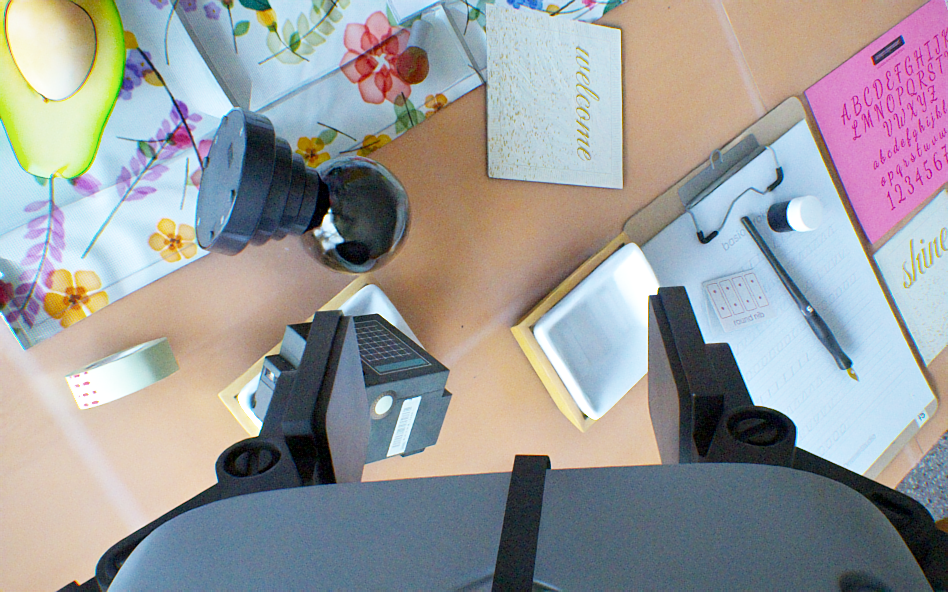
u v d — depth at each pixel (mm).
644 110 802
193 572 121
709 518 121
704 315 818
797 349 874
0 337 551
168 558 124
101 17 549
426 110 693
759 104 870
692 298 812
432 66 697
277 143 566
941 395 981
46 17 522
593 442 759
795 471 127
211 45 617
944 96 1000
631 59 796
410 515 125
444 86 702
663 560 115
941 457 2193
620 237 736
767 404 851
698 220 820
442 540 120
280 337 631
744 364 839
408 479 131
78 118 546
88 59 541
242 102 625
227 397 575
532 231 738
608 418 768
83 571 567
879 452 922
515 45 734
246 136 542
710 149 838
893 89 961
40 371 560
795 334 873
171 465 593
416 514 125
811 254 888
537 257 740
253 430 582
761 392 848
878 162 947
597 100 772
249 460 164
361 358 545
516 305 728
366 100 669
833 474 155
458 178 706
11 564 550
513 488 125
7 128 530
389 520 124
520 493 124
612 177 777
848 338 908
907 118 971
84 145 549
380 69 676
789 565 114
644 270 733
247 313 621
